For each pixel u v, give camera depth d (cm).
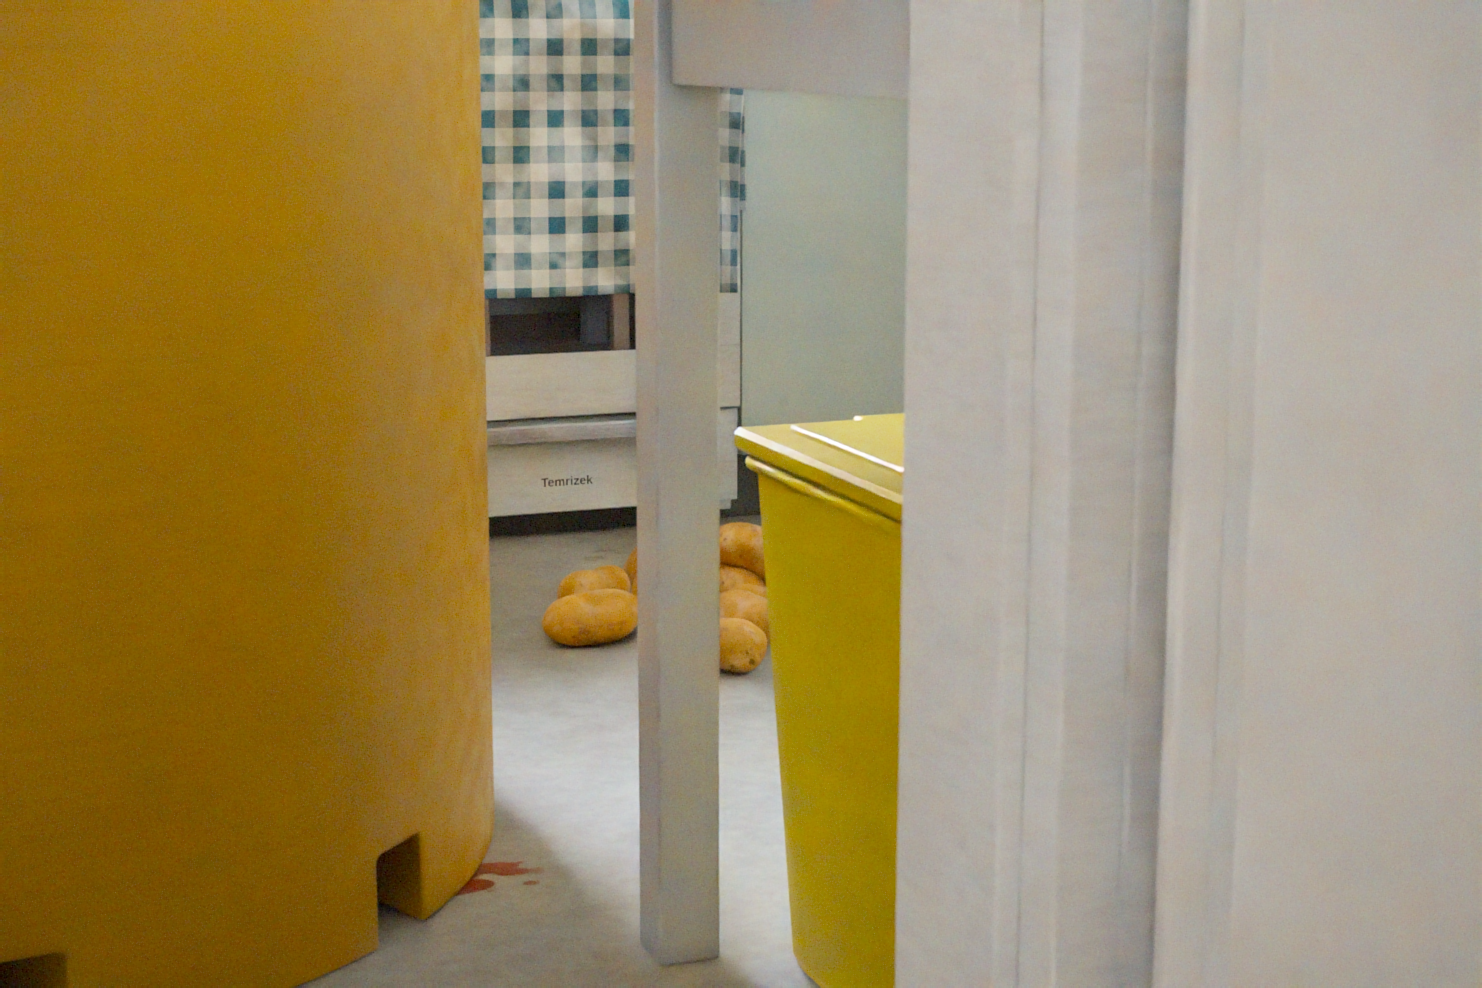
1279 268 80.8
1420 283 81.7
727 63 148.5
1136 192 86.2
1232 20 81.6
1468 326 82.3
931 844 101.1
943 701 98.9
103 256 148.1
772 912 181.7
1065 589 88.3
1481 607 84.5
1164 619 90.0
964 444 95.4
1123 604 89.2
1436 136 80.8
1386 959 86.6
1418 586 83.9
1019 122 87.0
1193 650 85.9
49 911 153.2
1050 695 89.7
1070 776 89.8
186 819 157.8
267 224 156.1
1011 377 88.8
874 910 154.5
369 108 163.3
